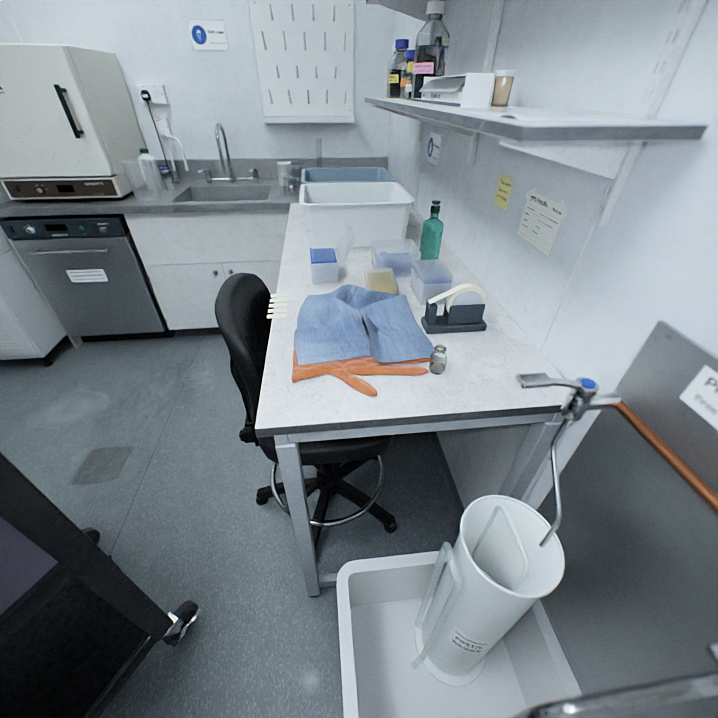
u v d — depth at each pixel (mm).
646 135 429
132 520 1401
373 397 696
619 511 612
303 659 1063
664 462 523
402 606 1080
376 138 2292
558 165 724
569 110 556
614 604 636
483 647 759
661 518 534
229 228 1958
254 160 2282
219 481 1541
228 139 2210
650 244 534
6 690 866
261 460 1629
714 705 474
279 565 1272
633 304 570
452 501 1468
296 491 772
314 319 924
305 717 965
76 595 1027
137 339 2401
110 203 1843
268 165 2309
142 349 2313
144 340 2395
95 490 1505
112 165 1804
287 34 1928
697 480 454
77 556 674
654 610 555
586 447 681
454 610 726
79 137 1630
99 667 901
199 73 2000
